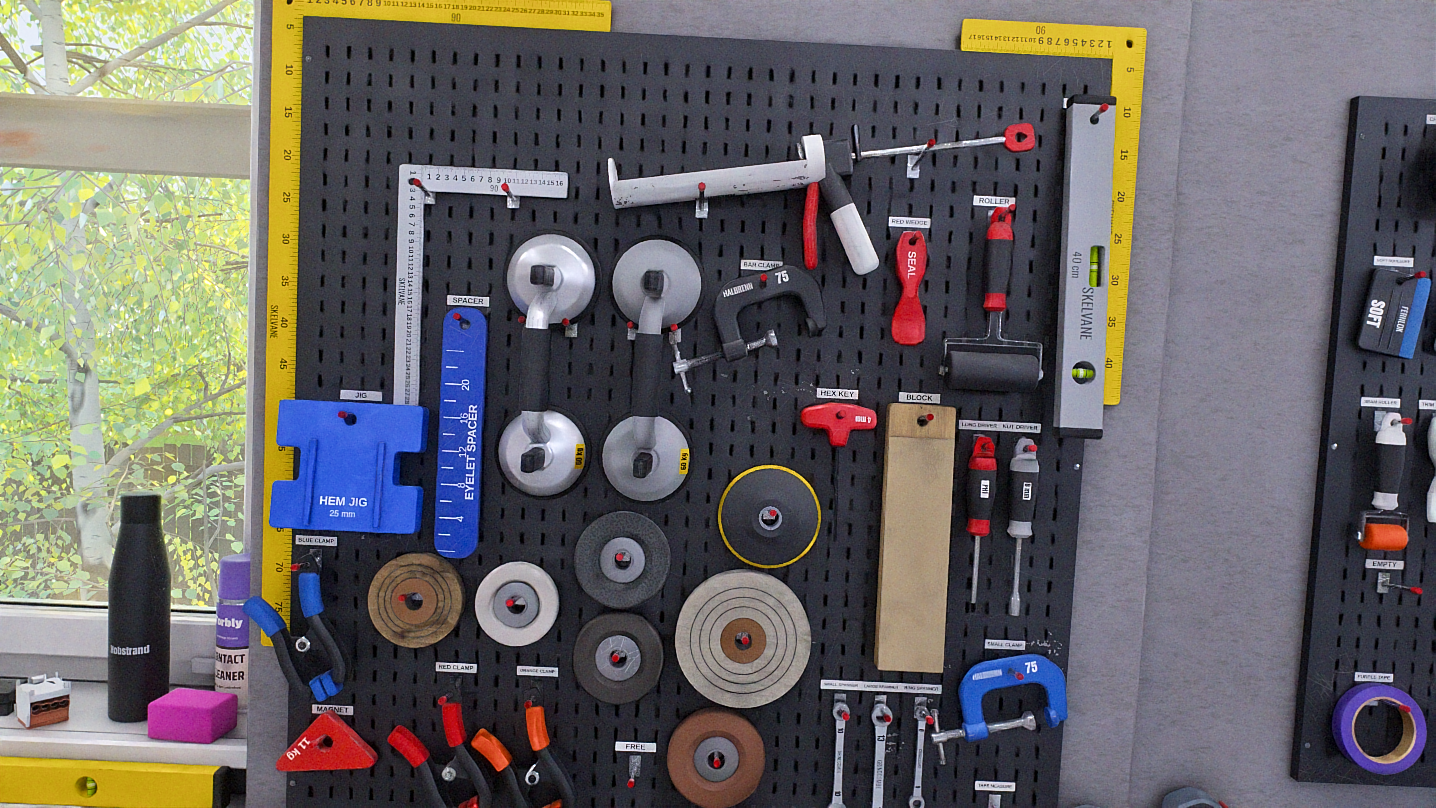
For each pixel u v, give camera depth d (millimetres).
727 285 1087
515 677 1159
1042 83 1120
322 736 1112
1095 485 1150
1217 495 1213
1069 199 1073
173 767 1180
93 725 1235
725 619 1114
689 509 1132
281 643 1095
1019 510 1099
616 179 1088
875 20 1113
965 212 1112
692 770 1127
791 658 1116
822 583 1139
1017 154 1109
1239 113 1183
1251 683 1229
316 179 1103
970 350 1123
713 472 1129
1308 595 1218
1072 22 1115
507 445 1100
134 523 1240
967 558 1138
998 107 1121
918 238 1068
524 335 1020
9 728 1216
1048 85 1104
